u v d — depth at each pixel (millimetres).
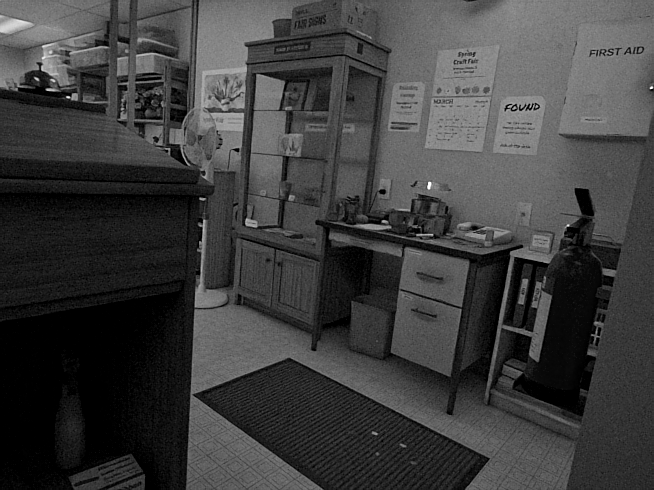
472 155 2347
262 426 1736
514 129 2197
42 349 887
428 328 1995
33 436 903
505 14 2184
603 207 1979
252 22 3371
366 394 2071
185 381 688
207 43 3753
